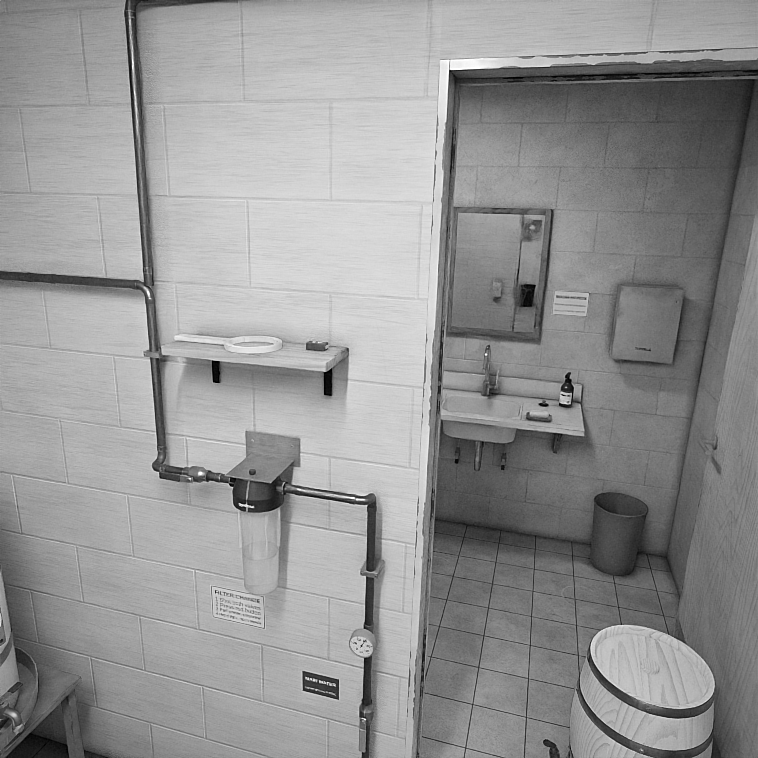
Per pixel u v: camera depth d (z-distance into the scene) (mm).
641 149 2817
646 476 3212
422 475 1422
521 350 3219
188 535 1670
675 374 3036
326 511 1523
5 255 1591
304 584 1603
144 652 1841
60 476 1745
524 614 2797
